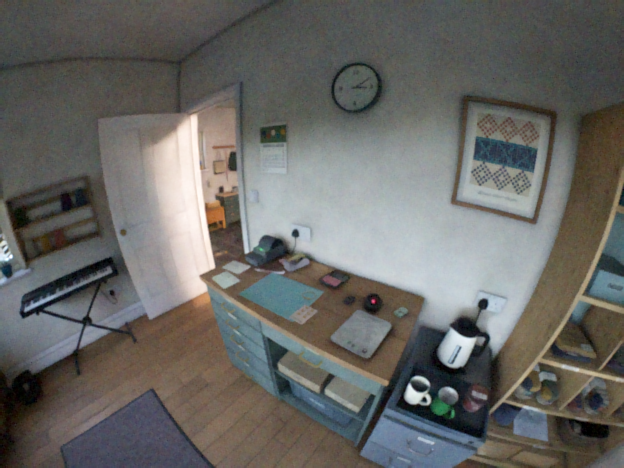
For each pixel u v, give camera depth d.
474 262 0.884
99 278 1.294
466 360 0.810
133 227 1.609
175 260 2.057
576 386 0.462
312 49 0.926
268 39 1.024
